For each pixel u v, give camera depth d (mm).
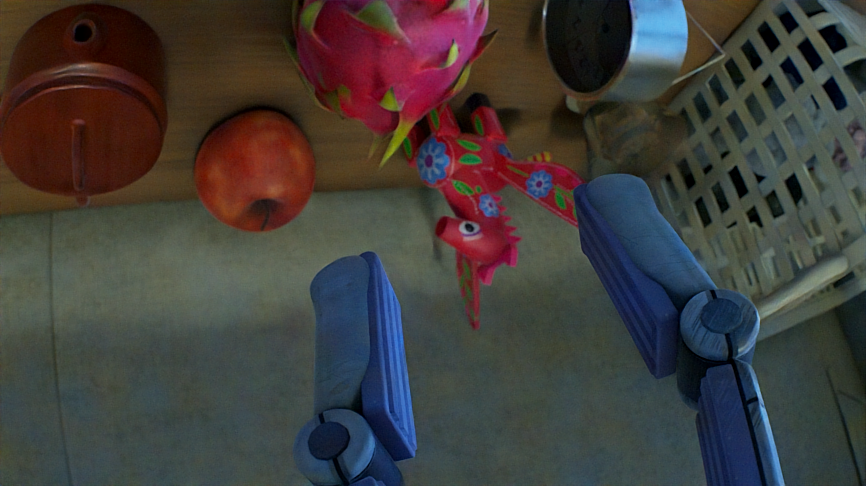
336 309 100
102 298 349
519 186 355
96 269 356
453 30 228
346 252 438
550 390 445
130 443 314
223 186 315
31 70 204
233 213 324
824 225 330
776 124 365
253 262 406
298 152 327
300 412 368
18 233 342
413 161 374
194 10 259
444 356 426
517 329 461
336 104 240
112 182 270
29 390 300
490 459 399
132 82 230
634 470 436
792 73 404
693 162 447
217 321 375
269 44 298
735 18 380
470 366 430
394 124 272
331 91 254
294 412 366
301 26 245
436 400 407
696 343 75
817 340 619
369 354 91
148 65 242
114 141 244
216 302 381
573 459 422
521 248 502
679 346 89
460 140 359
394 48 224
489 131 375
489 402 421
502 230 354
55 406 303
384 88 240
